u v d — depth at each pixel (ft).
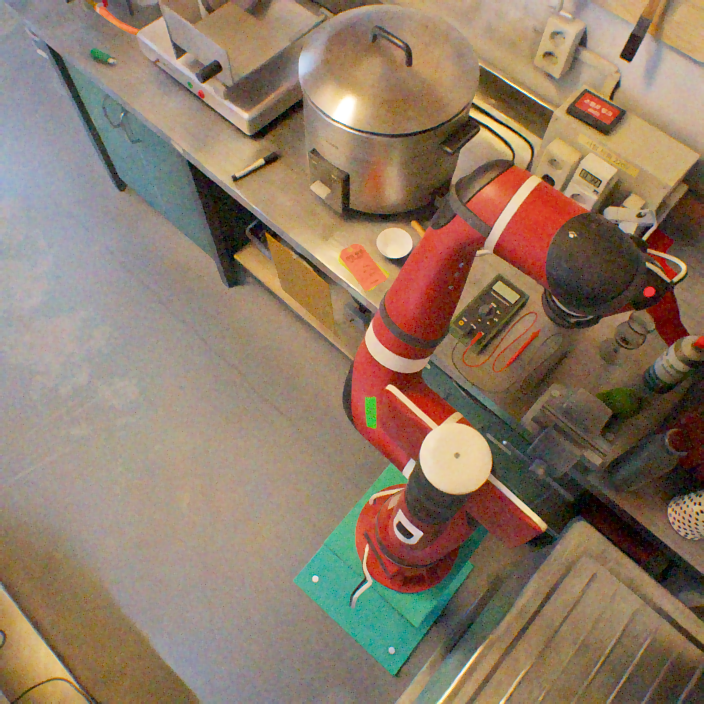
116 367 7.369
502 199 2.384
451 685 3.529
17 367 7.345
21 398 7.180
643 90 4.417
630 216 3.881
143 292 7.812
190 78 5.198
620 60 4.387
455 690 3.514
